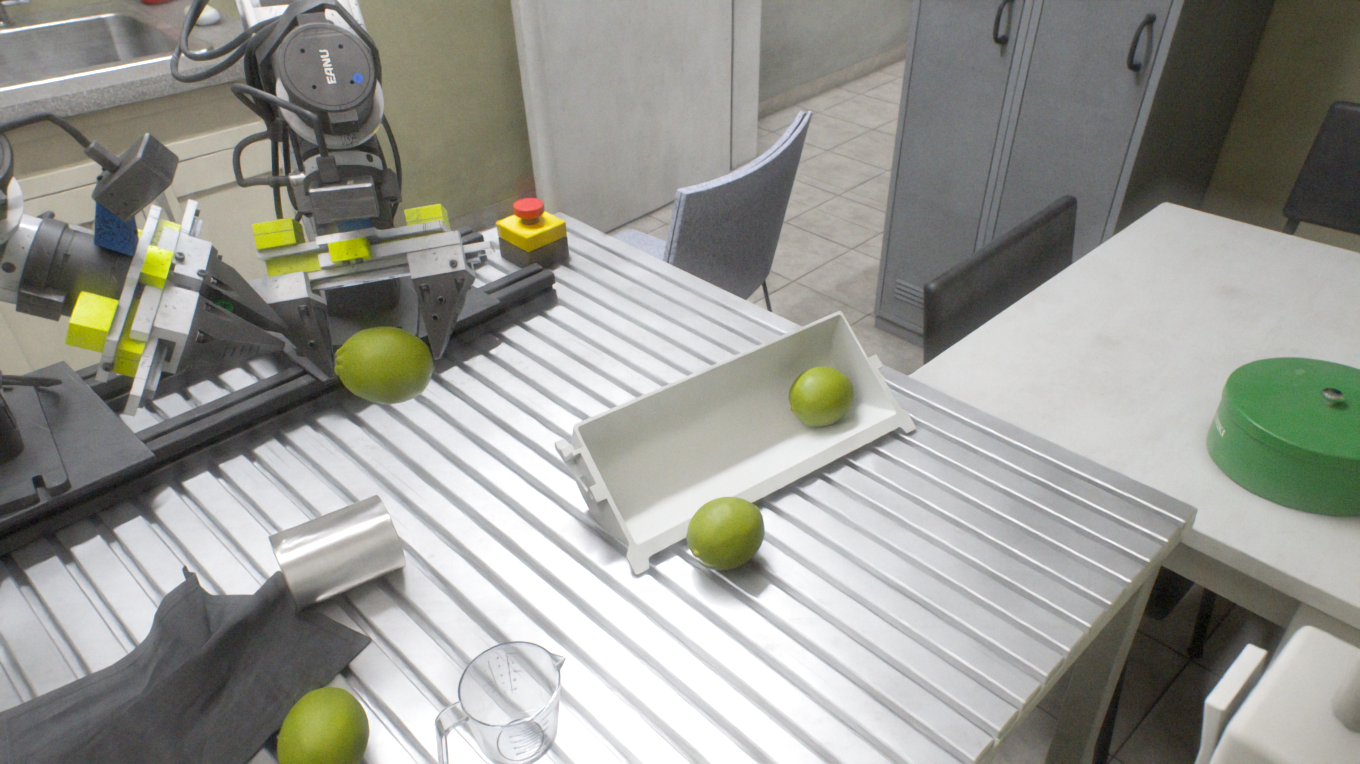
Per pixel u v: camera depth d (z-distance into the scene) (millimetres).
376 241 758
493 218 3463
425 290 760
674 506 910
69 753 703
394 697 758
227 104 2151
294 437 1022
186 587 786
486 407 1057
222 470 983
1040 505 913
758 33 3621
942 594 827
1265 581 1103
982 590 830
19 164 1948
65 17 2298
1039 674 766
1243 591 1174
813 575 846
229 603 839
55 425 972
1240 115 2411
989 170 2366
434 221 752
